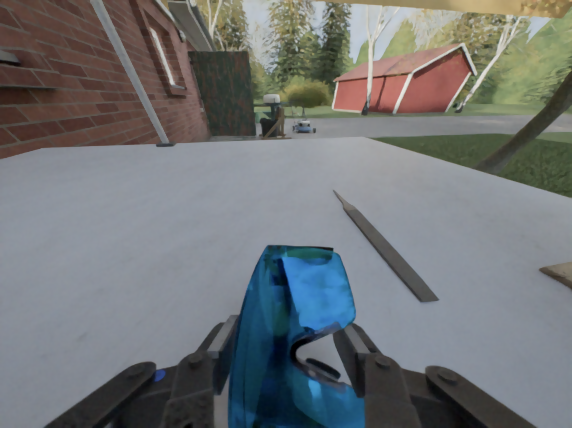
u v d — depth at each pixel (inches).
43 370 4.92
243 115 182.79
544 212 11.68
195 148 26.43
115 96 52.31
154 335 5.64
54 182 15.84
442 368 2.57
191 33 163.04
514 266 7.94
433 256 8.45
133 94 61.53
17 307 6.40
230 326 3.80
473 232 9.95
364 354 2.96
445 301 6.58
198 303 6.52
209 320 6.02
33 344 5.44
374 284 7.18
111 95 50.71
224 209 12.00
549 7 137.83
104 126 46.39
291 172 17.94
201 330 5.76
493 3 131.47
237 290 6.96
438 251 8.72
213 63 152.17
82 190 14.47
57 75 33.21
